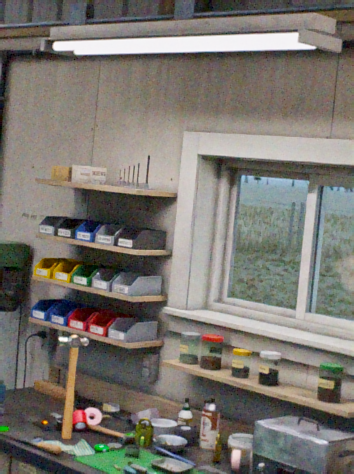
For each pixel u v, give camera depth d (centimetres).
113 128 417.9
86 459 331.4
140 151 406.5
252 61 366.8
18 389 423.9
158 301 397.6
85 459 331.3
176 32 323.7
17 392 418.4
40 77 452.3
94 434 364.0
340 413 319.3
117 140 416.1
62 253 439.0
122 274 391.7
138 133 407.5
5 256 440.8
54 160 444.2
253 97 366.1
